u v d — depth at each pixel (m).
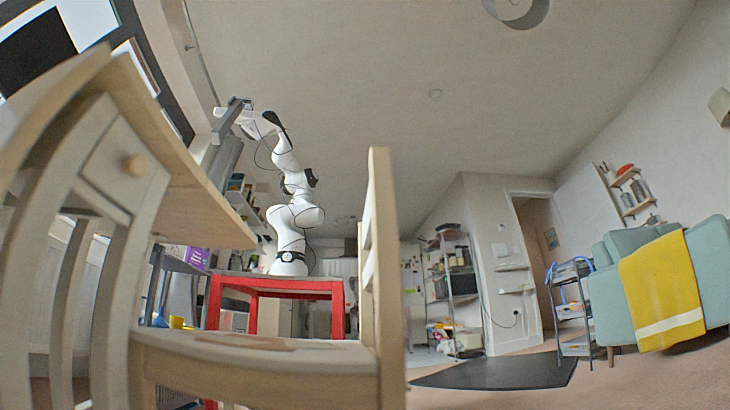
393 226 0.363
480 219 2.710
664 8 0.626
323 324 3.853
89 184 0.190
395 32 1.482
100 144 0.192
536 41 1.402
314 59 1.677
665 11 0.645
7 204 0.228
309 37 1.500
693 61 0.717
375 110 2.181
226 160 1.991
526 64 1.617
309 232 4.874
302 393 0.233
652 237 0.941
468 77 1.813
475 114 2.192
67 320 0.197
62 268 0.227
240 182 2.271
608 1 0.871
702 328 0.259
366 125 2.354
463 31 1.434
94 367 0.145
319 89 1.946
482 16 1.300
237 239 0.638
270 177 3.114
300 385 0.239
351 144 2.602
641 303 0.599
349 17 1.372
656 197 1.487
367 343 0.569
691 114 0.943
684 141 1.089
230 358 0.239
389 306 0.300
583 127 2.194
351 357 0.293
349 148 2.660
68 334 0.189
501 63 1.649
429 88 1.944
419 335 3.703
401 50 1.620
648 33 0.936
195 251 0.952
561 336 1.981
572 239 2.577
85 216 0.263
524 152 2.682
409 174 3.124
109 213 0.222
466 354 1.997
